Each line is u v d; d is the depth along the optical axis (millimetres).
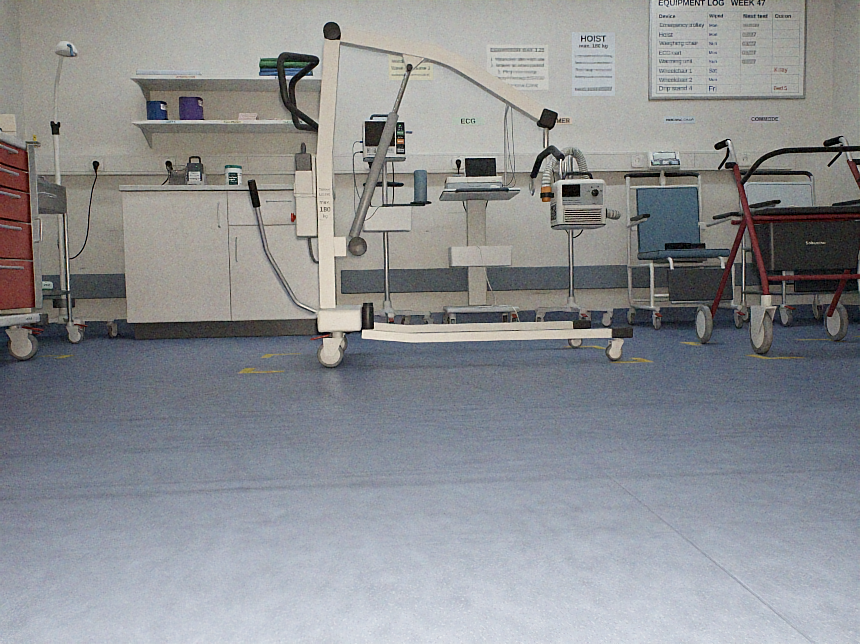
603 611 715
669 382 2242
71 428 1693
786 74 5198
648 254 4667
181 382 2453
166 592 779
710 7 5134
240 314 4465
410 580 796
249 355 3335
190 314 4443
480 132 5075
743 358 2851
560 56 5090
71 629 701
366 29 4983
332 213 2994
